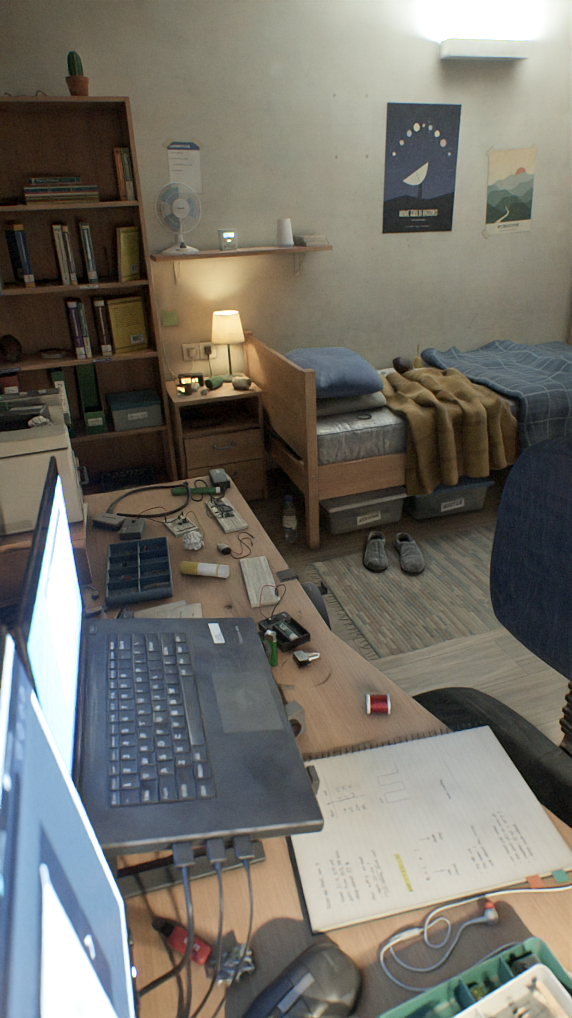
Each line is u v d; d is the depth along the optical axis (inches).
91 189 102.92
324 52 115.51
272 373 115.82
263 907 26.31
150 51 106.95
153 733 27.56
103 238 114.70
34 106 98.89
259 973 24.07
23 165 106.49
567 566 42.27
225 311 124.68
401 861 27.49
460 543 110.70
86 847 19.23
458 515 120.69
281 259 127.60
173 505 61.69
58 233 103.70
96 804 23.83
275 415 118.73
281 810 24.96
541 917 25.52
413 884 26.56
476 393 112.44
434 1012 22.59
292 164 121.24
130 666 31.28
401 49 119.52
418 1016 22.44
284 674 39.15
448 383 118.48
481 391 116.39
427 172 130.18
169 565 49.80
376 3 115.13
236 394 118.44
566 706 48.94
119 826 23.14
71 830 17.95
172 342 127.05
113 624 34.31
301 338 135.50
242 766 26.69
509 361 132.51
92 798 24.05
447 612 92.69
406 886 26.49
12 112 103.20
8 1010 10.38
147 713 28.52
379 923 25.55
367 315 138.34
